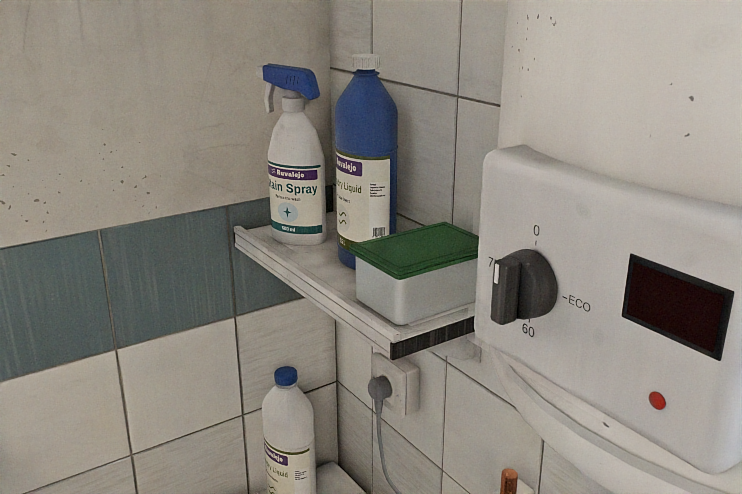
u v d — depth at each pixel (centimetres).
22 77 95.6
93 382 114.0
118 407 117.7
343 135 96.9
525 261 34.4
